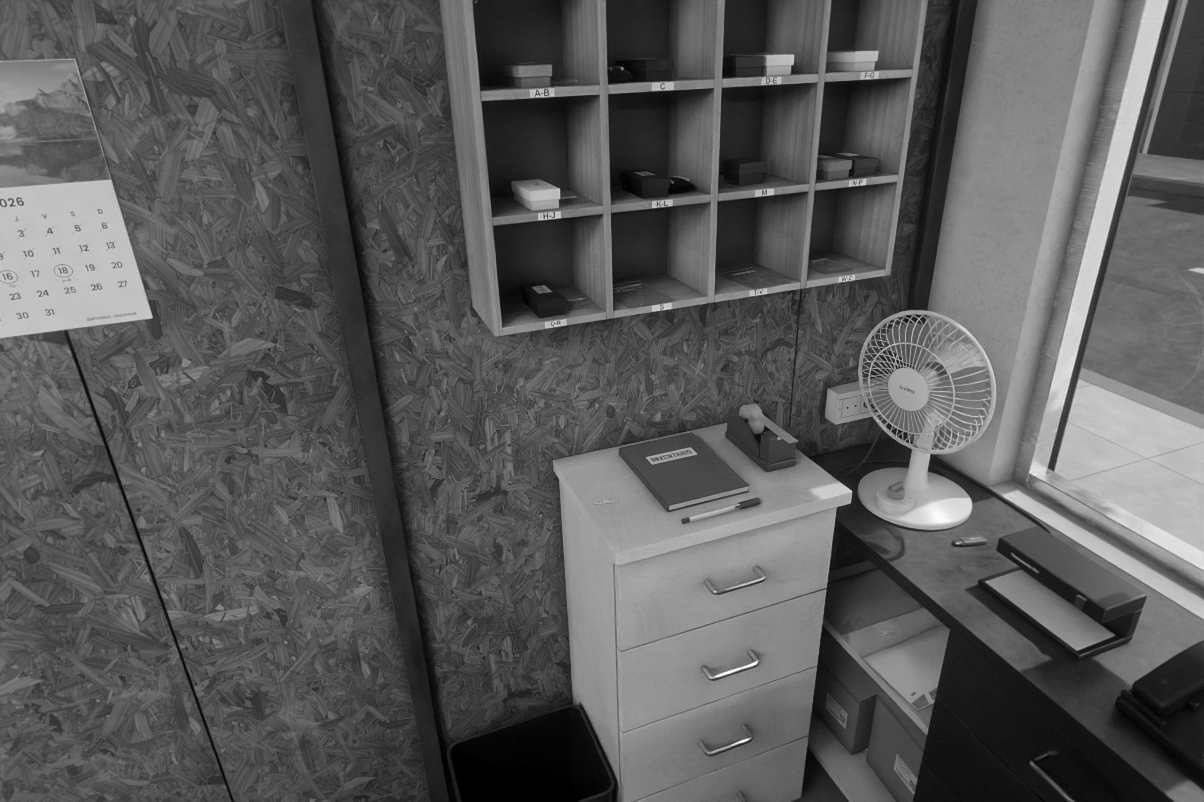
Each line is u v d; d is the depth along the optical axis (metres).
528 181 1.139
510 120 1.147
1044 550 1.190
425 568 1.414
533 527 1.466
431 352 1.252
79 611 1.209
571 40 1.091
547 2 1.101
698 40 1.101
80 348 1.062
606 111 1.040
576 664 1.588
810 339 1.534
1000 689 1.145
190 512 1.211
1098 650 1.103
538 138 1.172
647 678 1.316
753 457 1.383
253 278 1.108
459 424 1.322
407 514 1.355
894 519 1.414
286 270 1.120
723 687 1.400
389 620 1.430
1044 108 1.262
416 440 1.304
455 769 1.528
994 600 1.220
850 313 1.545
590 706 1.537
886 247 1.316
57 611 1.196
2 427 1.066
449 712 1.574
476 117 0.981
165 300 1.078
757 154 1.320
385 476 1.288
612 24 1.146
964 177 1.441
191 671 1.322
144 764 1.361
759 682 1.433
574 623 1.537
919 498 1.437
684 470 1.341
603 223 1.103
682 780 1.466
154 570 1.227
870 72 1.163
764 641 1.391
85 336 1.059
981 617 1.186
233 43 0.988
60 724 1.273
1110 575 1.131
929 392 1.337
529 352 1.317
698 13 1.087
